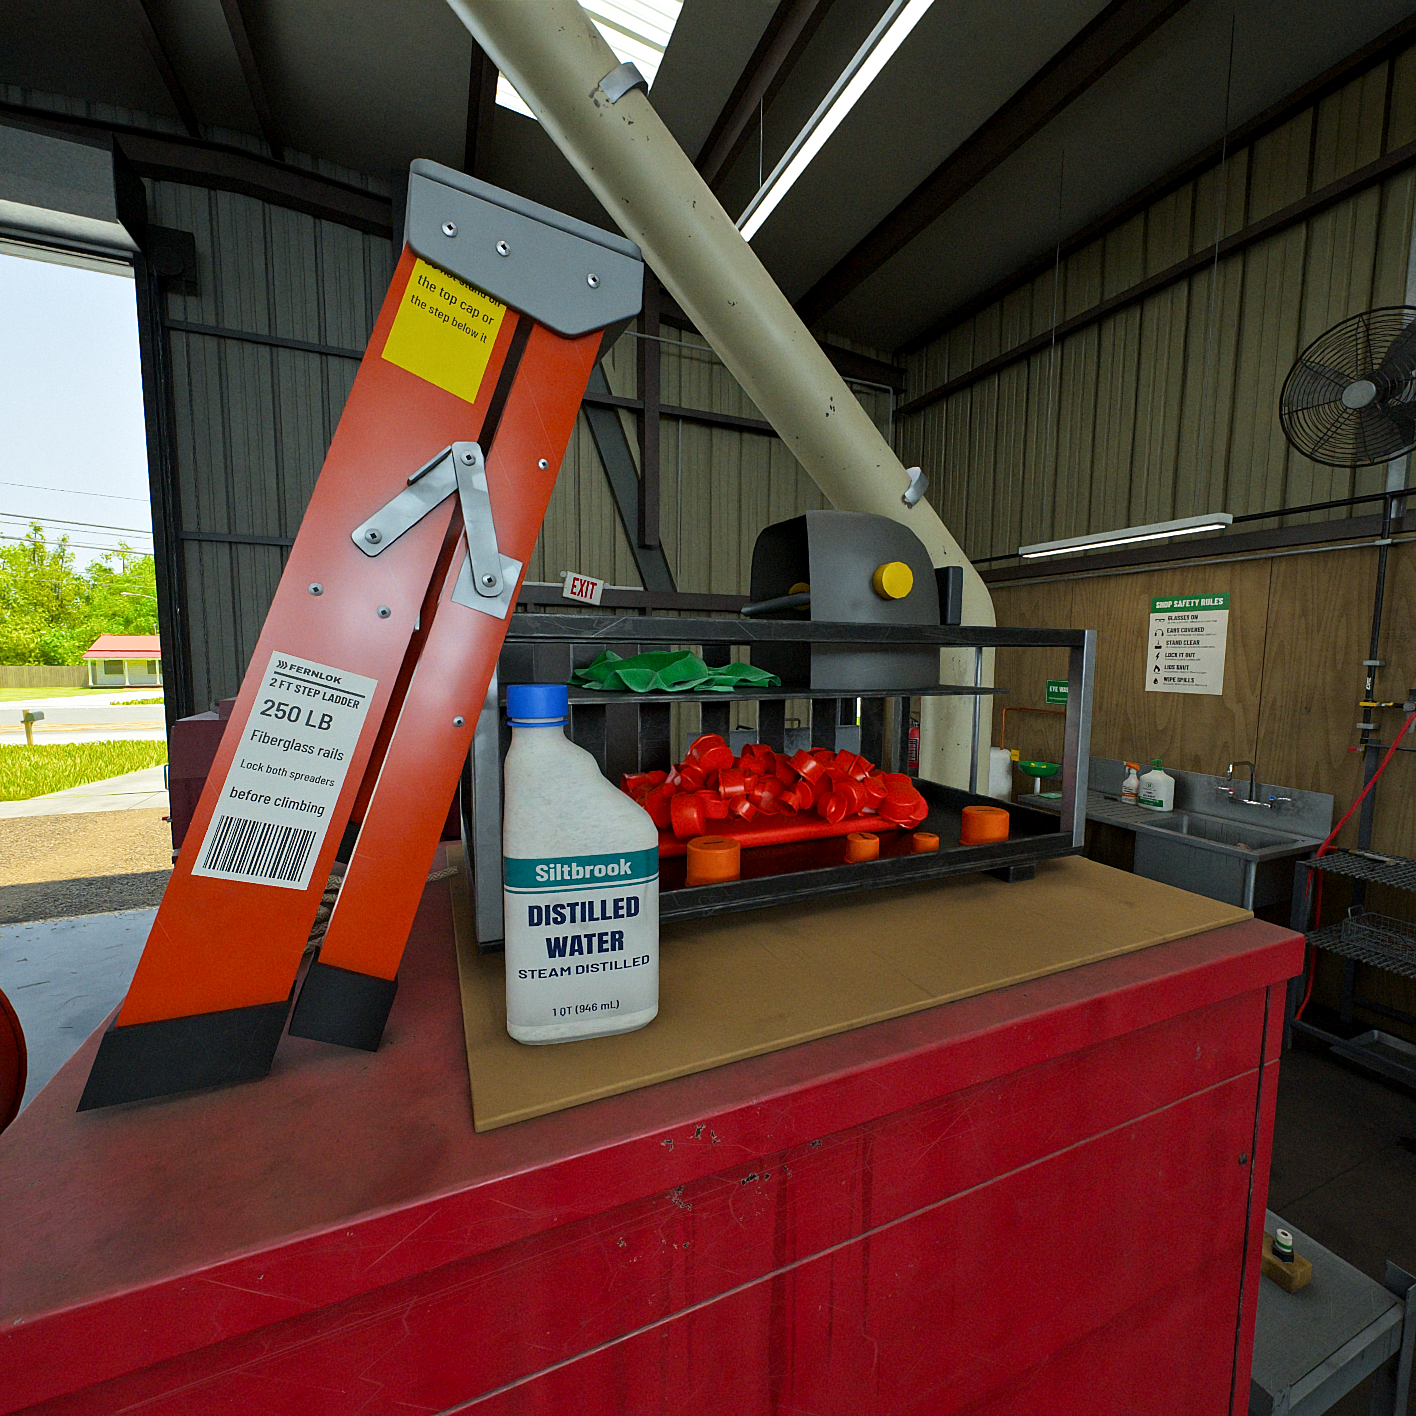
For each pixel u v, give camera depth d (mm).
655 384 5445
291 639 405
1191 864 3423
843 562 713
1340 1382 836
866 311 5924
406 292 433
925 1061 442
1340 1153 2421
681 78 3744
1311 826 3414
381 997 430
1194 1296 618
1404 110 3190
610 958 431
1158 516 4321
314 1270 300
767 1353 419
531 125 4161
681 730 6067
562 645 5491
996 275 5266
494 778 503
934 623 777
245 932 397
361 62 3810
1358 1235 2078
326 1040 416
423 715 443
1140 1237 574
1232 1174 626
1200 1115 595
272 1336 302
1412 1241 2059
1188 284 4127
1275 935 623
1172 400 4219
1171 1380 614
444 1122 368
